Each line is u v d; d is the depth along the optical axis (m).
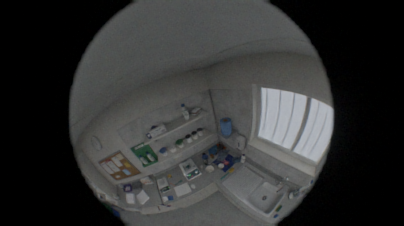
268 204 0.305
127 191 0.595
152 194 0.723
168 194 0.765
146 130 0.841
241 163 1.044
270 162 0.660
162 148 0.993
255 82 0.590
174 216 0.714
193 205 1.041
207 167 1.112
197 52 0.364
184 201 0.814
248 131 0.886
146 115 0.871
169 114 1.024
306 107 0.259
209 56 0.481
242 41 0.240
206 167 1.099
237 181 0.782
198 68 1.014
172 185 0.922
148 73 0.441
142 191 0.731
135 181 0.866
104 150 0.535
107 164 0.536
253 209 0.321
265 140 0.809
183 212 0.853
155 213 0.678
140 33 0.077
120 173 0.694
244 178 0.804
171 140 1.122
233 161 1.112
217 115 1.341
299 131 0.363
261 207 0.329
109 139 0.605
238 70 0.680
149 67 0.330
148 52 0.187
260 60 0.442
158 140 1.019
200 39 0.215
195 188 0.852
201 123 1.316
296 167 0.288
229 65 0.736
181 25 0.110
